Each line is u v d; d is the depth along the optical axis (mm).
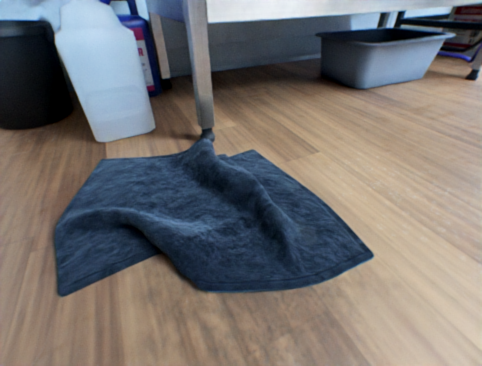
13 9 699
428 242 326
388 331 242
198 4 392
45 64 576
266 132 581
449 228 345
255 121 630
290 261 297
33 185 433
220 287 275
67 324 251
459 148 514
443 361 224
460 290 275
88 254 312
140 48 692
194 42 419
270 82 892
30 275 295
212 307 263
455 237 332
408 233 338
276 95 782
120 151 522
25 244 332
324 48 882
